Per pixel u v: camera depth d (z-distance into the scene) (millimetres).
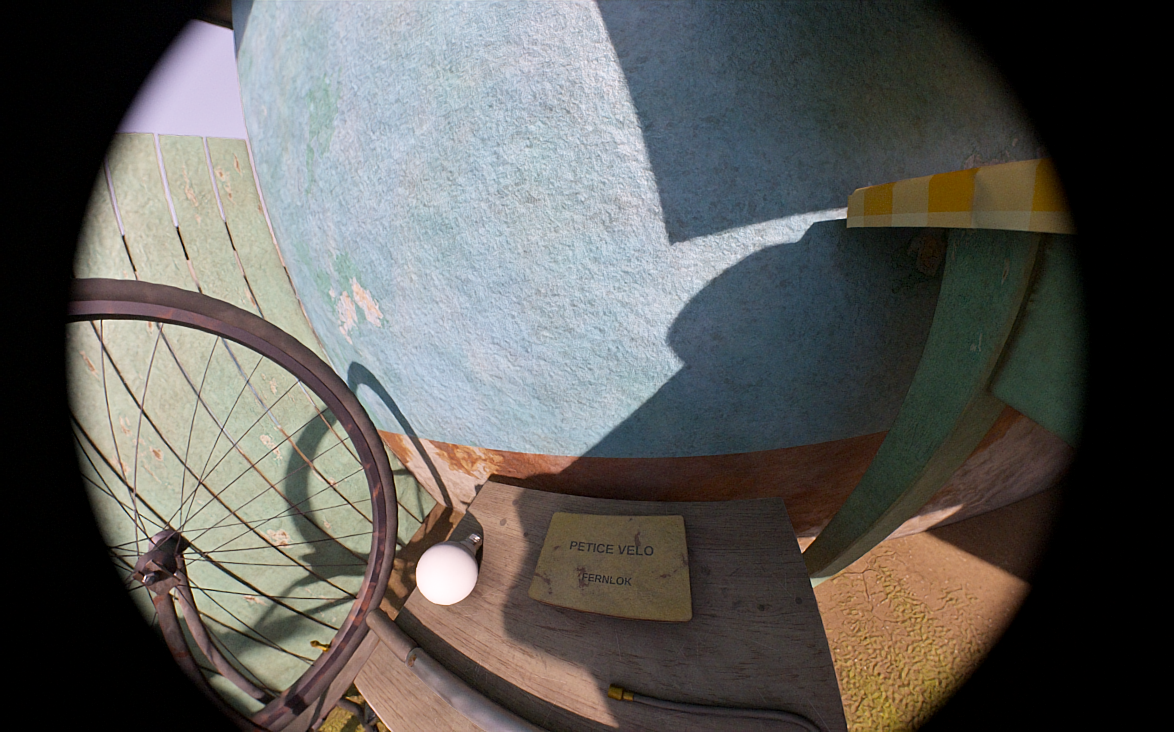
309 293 411
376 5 103
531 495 348
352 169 225
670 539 203
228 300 280
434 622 172
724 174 144
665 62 113
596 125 151
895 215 73
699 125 131
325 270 345
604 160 164
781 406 215
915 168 80
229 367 279
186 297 107
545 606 188
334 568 377
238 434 277
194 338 212
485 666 130
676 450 286
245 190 280
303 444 415
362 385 502
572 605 164
